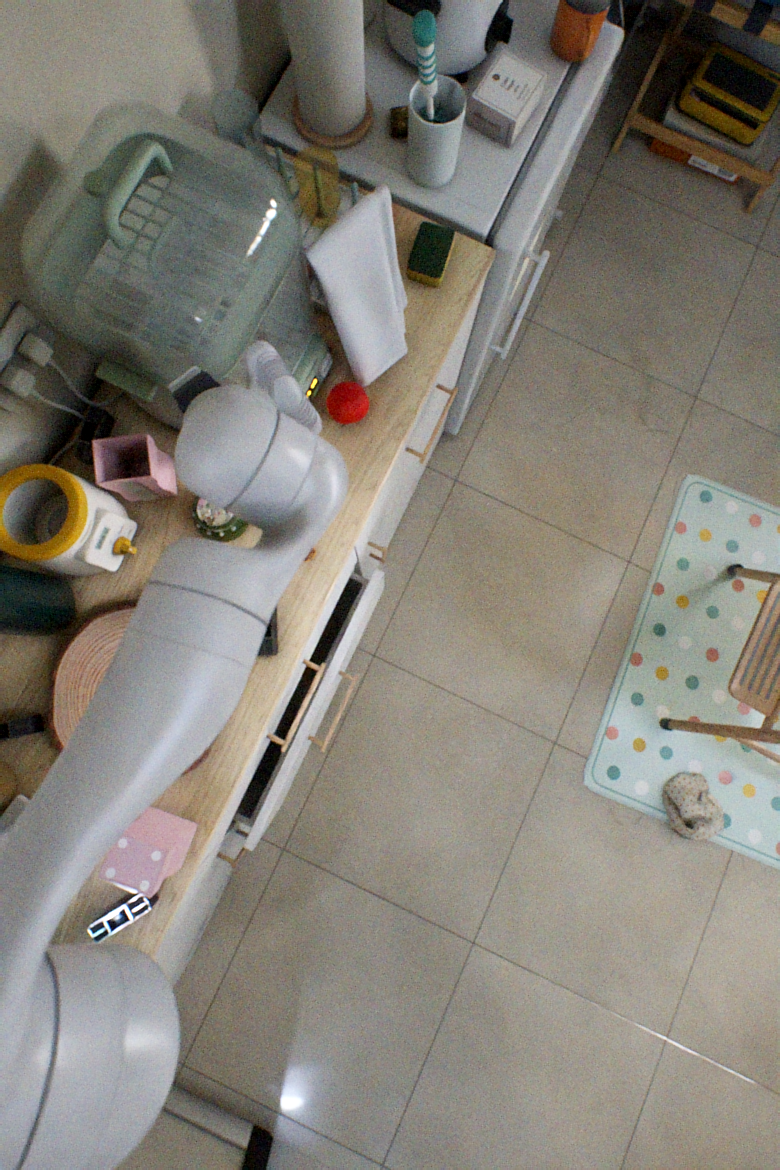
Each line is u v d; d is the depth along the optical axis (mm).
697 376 1813
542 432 1767
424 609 1677
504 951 1557
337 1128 1482
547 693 1658
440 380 1005
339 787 1599
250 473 309
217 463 301
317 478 328
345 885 1564
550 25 970
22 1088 212
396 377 872
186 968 1521
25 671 791
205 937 1533
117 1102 235
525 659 1669
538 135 958
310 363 796
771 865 1613
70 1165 223
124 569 816
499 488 1737
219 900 1547
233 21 800
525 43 963
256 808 986
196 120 817
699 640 1694
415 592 1683
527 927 1568
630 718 1655
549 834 1604
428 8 819
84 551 710
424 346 881
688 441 1782
